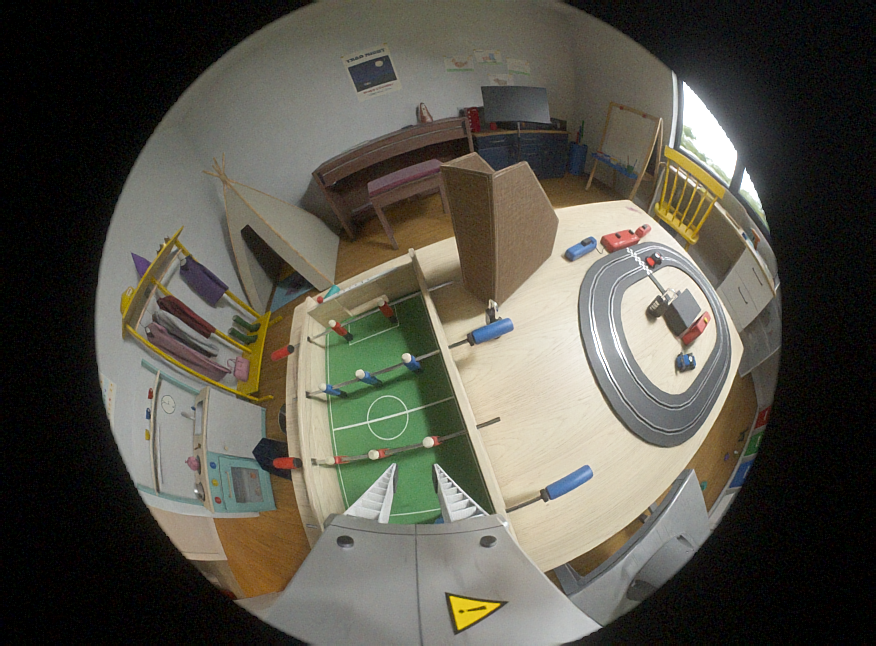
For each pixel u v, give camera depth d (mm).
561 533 191
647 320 339
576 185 1647
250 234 1313
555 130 1259
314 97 801
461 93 1135
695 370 226
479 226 289
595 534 161
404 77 902
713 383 172
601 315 376
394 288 468
